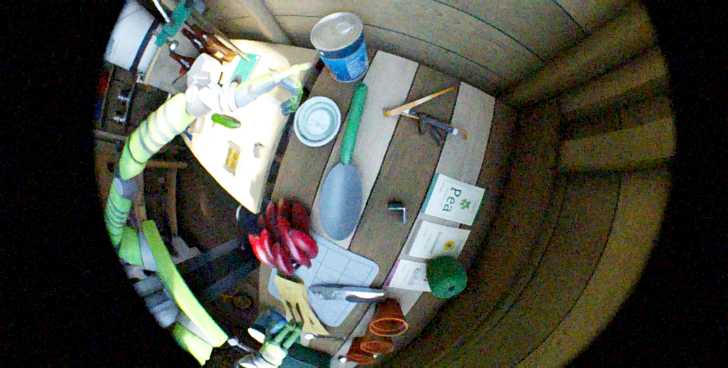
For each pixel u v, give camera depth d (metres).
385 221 0.289
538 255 0.168
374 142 0.310
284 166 0.302
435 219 0.289
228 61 0.455
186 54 0.366
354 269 0.269
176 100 0.139
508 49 0.245
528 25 0.168
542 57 0.205
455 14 0.233
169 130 0.134
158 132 0.110
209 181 1.081
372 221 0.289
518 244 0.186
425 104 0.321
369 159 0.305
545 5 0.113
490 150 0.309
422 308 0.253
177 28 0.112
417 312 0.251
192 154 1.116
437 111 0.319
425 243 0.279
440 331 0.189
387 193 0.297
